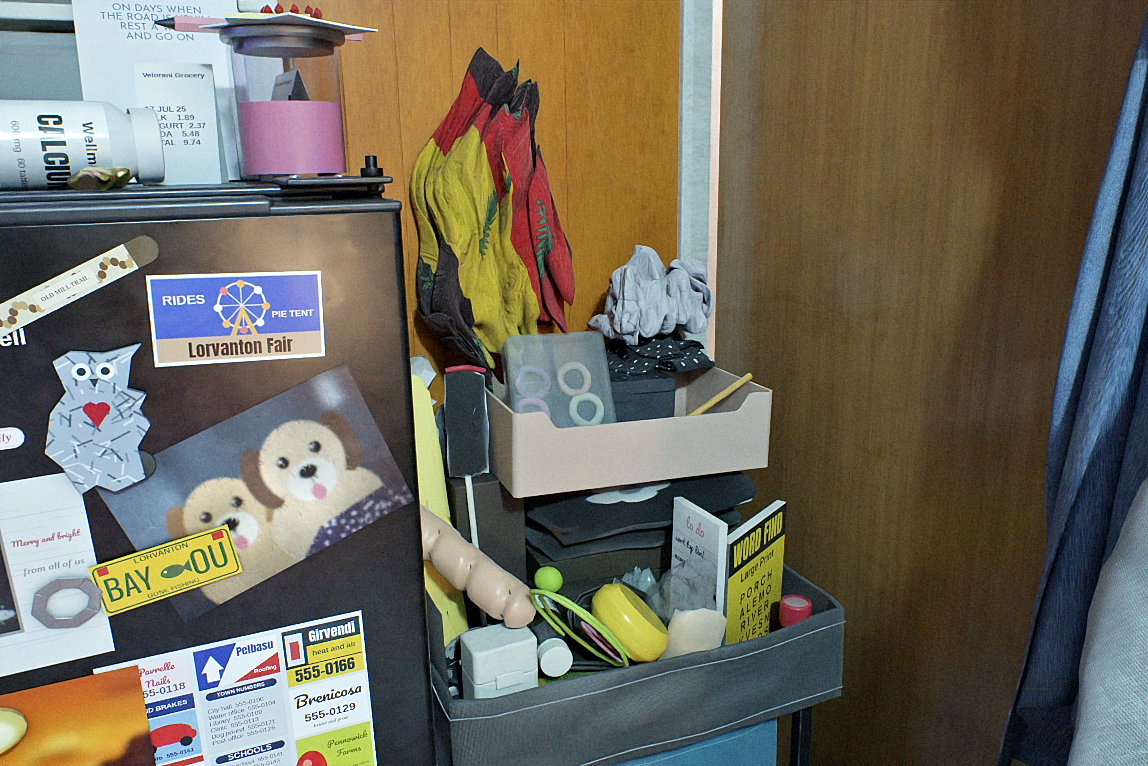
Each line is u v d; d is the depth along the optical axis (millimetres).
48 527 470
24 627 477
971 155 766
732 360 1153
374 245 505
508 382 1094
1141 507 487
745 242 1095
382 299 514
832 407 977
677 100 1098
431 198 954
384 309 515
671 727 813
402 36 954
